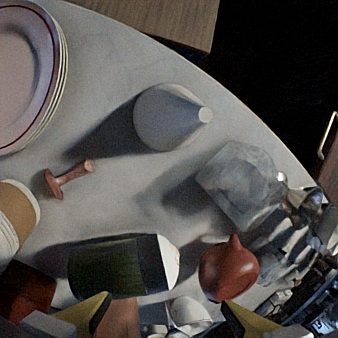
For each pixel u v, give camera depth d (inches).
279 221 10.49
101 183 6.90
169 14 10.48
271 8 22.94
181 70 6.05
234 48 38.21
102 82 5.62
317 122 16.18
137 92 6.03
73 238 7.48
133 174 7.07
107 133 6.30
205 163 7.60
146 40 5.37
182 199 7.97
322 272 12.99
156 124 4.75
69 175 5.82
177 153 7.17
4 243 3.85
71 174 5.82
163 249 6.36
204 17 11.00
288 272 14.88
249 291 13.68
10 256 4.13
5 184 5.17
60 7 4.03
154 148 6.67
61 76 4.38
